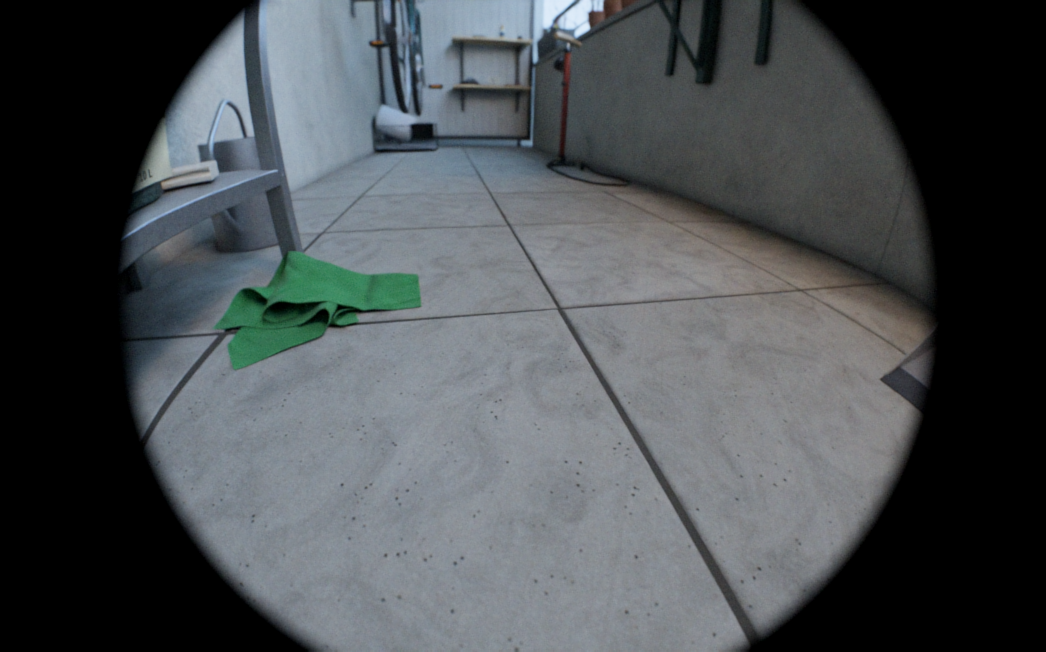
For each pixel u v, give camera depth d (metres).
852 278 0.591
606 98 1.701
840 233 0.672
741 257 0.663
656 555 0.189
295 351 0.355
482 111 3.057
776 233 0.839
